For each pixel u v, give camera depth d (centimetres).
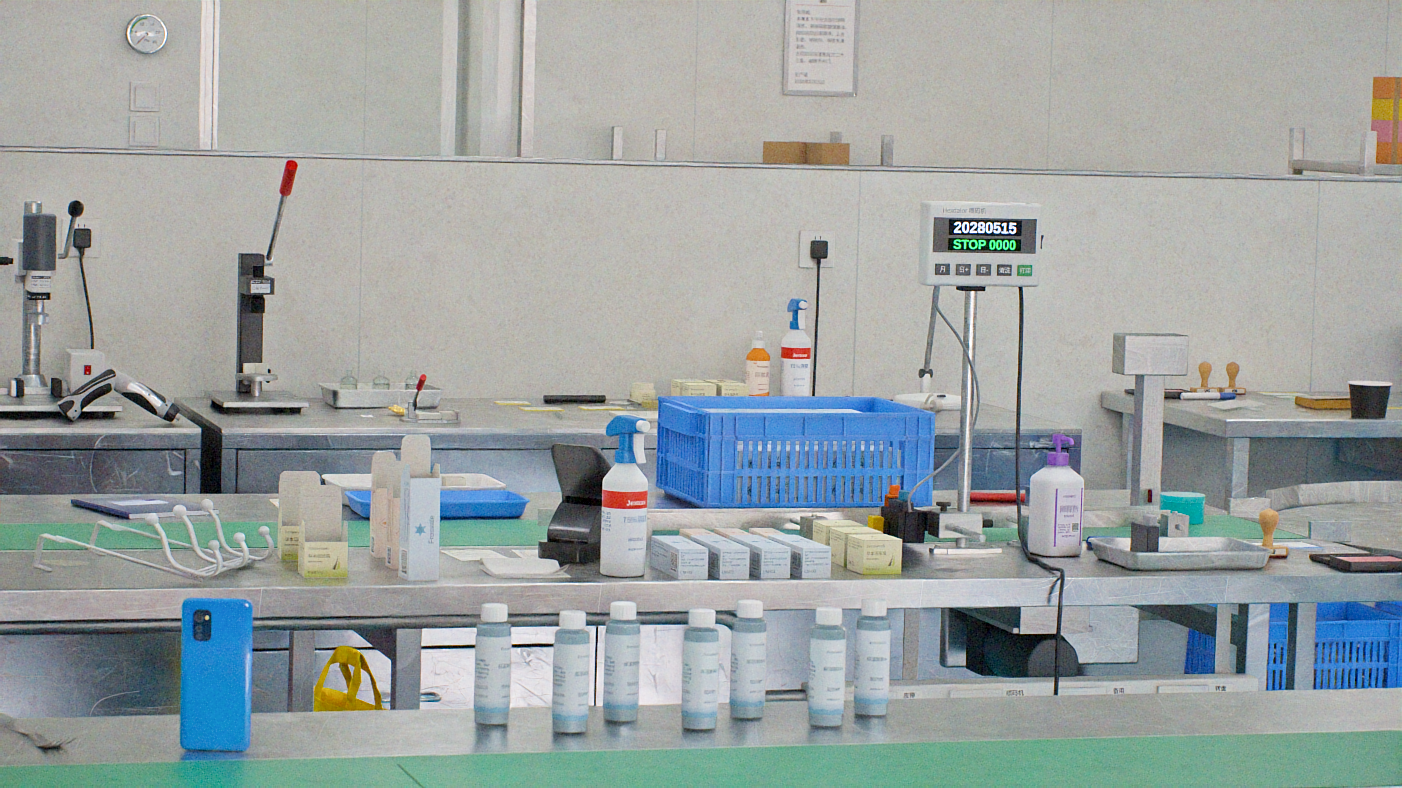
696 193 809.0
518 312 799.8
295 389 787.2
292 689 604.4
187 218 777.0
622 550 524.1
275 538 555.1
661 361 810.3
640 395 792.4
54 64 1032.2
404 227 790.7
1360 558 560.1
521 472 732.0
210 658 381.4
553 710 399.0
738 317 814.5
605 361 806.6
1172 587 544.3
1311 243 853.3
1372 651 796.1
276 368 785.5
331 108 1520.4
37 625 503.9
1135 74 1127.4
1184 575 545.0
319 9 1515.1
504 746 390.1
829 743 397.6
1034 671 580.4
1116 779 380.6
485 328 798.0
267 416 739.9
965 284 556.0
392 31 1524.8
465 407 772.7
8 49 1028.1
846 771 380.6
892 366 826.1
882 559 535.8
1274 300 852.0
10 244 766.8
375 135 1526.9
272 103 1513.1
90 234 768.2
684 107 1086.7
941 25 1107.6
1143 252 841.3
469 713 409.6
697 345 812.4
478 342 797.9
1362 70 1149.5
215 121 1045.8
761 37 1091.6
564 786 368.2
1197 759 393.4
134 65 1038.7
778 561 528.2
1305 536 598.5
